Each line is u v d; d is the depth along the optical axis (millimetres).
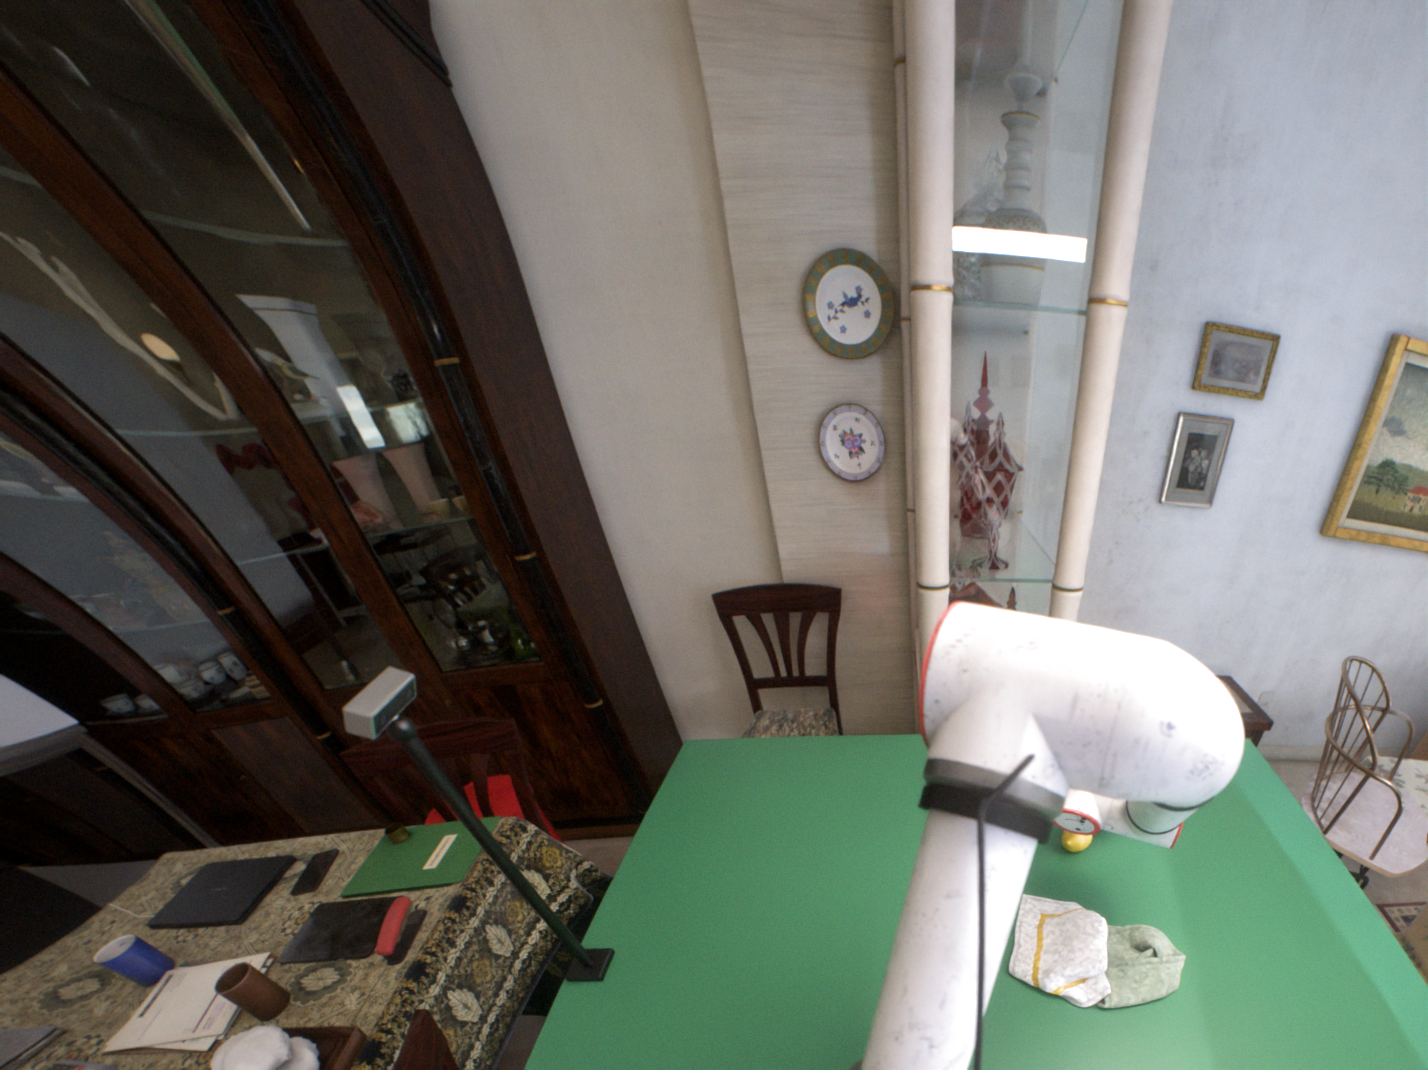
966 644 349
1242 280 1363
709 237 1203
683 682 2270
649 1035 733
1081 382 889
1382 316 1415
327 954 920
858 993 793
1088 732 342
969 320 1183
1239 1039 761
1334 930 906
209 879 1026
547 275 1197
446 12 890
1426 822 1726
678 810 1059
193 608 1381
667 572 1920
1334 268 1322
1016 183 741
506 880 1160
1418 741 2880
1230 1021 780
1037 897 926
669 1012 759
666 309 1320
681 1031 740
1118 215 683
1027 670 340
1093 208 1226
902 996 407
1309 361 1536
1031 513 1901
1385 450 1738
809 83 941
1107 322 803
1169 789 365
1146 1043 753
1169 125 1081
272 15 707
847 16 879
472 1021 1036
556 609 1550
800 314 1316
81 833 1821
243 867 1056
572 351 1355
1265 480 1842
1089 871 979
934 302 767
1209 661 2430
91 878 1742
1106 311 789
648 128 1011
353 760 1197
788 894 917
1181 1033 765
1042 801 371
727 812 1058
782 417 1515
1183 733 332
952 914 387
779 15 872
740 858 972
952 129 602
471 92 945
